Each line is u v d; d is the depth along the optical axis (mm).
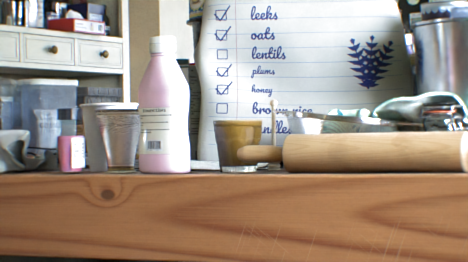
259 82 2044
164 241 1772
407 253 1594
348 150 1664
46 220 1874
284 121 2020
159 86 1784
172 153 1776
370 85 2045
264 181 1693
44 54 4281
